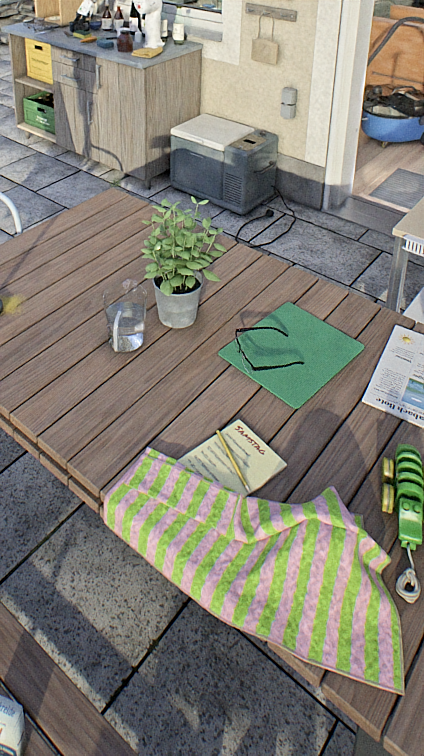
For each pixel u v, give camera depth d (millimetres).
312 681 1034
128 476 1345
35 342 1735
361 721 981
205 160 3806
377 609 1103
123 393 1569
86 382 1602
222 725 1561
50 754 1163
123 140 3993
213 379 1614
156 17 3913
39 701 1236
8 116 5228
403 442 1437
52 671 1281
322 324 1793
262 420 1493
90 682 1643
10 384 1597
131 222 2303
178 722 1567
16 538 1989
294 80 3713
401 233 2249
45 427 1478
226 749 1519
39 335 1760
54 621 1774
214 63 4068
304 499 1310
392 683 1015
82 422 1489
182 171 3957
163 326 1793
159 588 1853
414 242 2193
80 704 1232
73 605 1812
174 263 1674
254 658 1691
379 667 1035
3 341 1739
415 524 1213
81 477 1363
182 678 1651
